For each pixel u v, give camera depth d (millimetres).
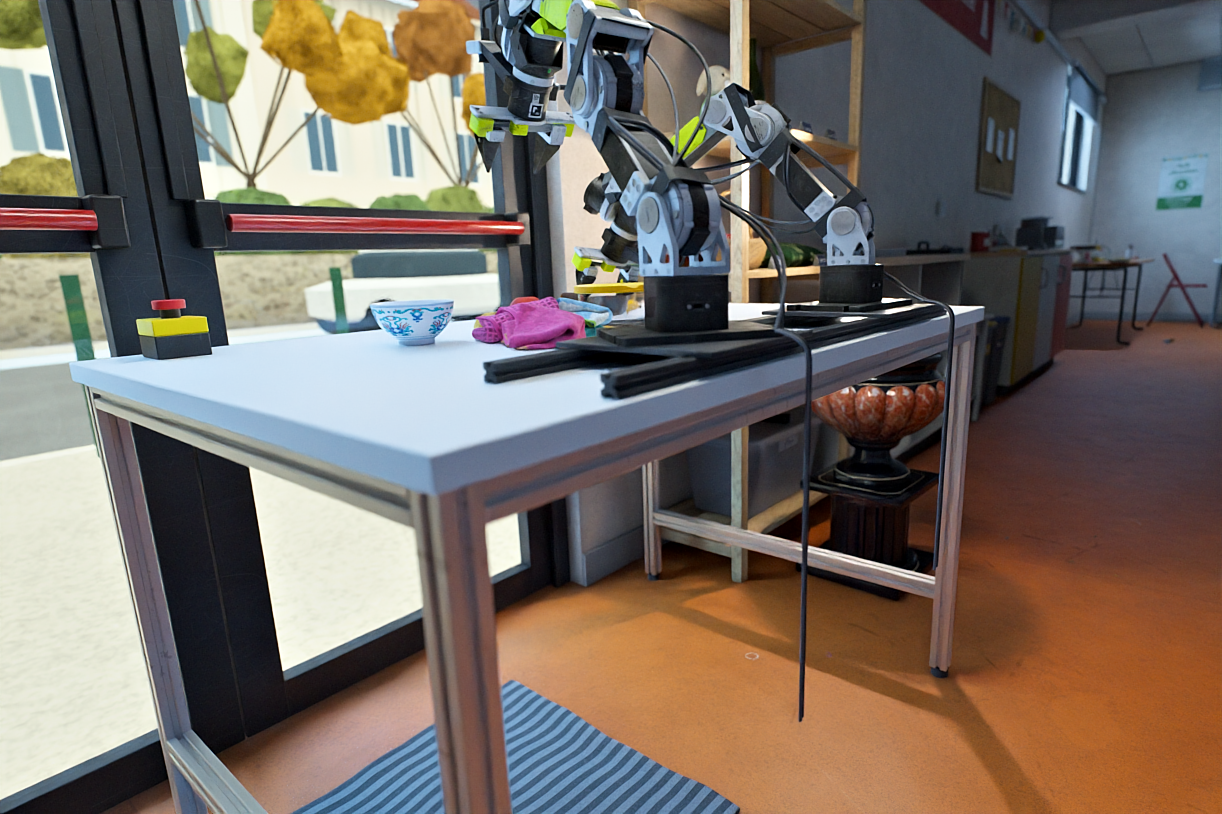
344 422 513
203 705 1315
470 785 484
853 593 1913
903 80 3427
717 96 1084
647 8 1937
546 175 1790
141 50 1124
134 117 1133
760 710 1433
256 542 1355
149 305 1174
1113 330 7616
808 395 667
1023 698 1442
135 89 1124
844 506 1964
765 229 739
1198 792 1179
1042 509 2479
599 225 1891
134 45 1117
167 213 1178
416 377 716
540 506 1941
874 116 3209
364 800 1218
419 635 1677
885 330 1000
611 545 2074
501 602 1870
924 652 1620
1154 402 4090
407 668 1628
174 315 971
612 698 1489
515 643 1720
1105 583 1920
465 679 469
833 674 1547
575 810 1179
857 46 2196
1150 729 1336
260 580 1370
